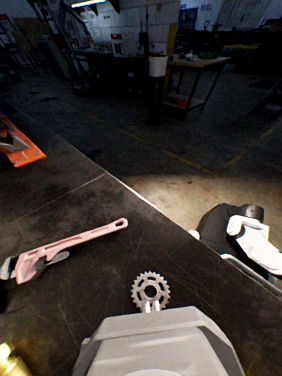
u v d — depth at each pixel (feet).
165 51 6.974
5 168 1.276
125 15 6.936
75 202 0.998
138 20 6.720
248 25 19.589
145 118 7.696
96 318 0.594
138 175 4.764
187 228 3.469
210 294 0.634
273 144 5.683
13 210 0.971
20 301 0.641
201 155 5.369
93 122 7.587
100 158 5.461
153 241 0.799
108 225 0.824
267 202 3.885
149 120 6.954
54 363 0.518
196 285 0.658
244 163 4.983
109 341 0.267
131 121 7.507
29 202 1.012
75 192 1.059
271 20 14.017
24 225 0.893
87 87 10.225
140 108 8.661
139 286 0.663
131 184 4.501
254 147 5.592
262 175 4.568
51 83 13.571
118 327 0.299
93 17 8.167
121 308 0.613
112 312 0.605
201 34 13.437
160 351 0.229
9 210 0.972
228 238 2.807
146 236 0.819
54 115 8.398
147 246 0.782
